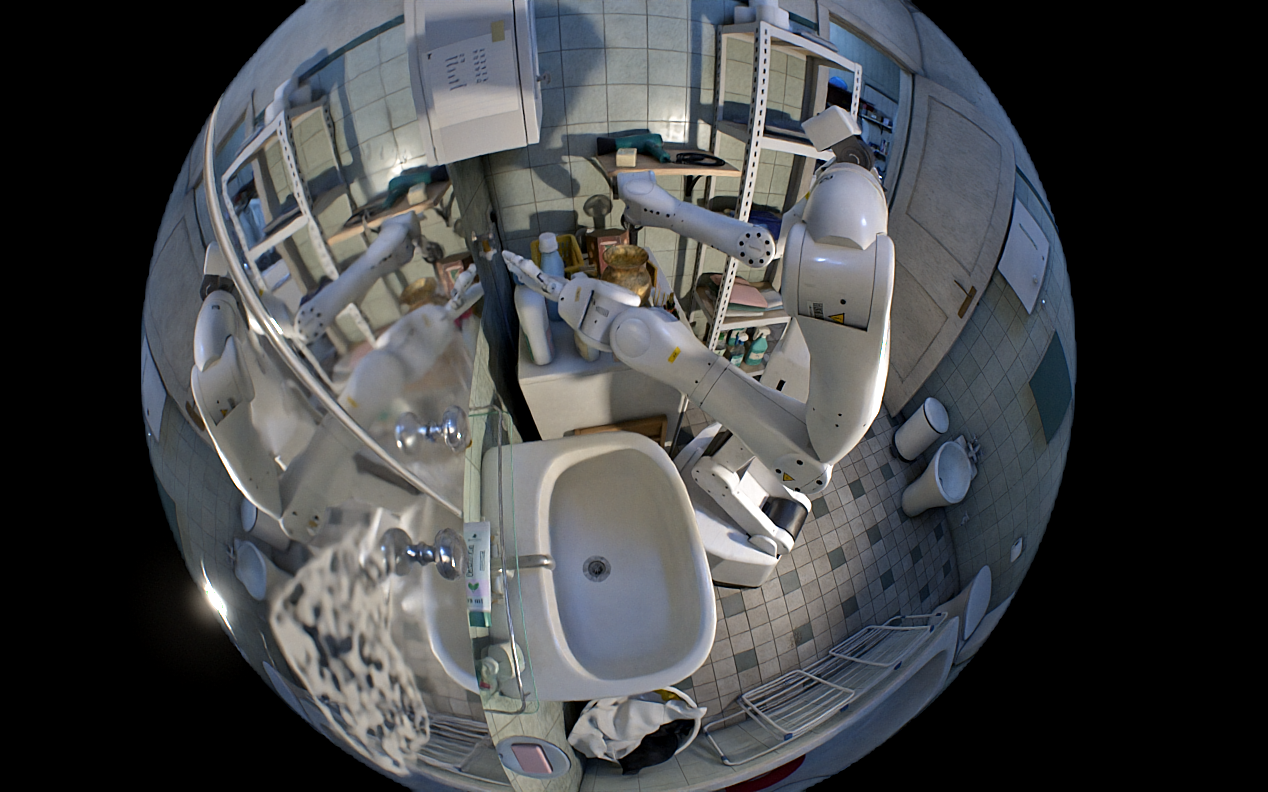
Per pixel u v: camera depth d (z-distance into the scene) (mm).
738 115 981
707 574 538
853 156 270
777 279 1657
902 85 738
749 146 843
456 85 336
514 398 1220
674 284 1610
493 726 270
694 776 299
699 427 1695
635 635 555
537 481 686
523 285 745
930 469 1010
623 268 712
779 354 511
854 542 1165
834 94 1867
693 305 1738
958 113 411
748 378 422
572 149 1041
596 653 517
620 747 509
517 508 644
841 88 1631
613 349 475
